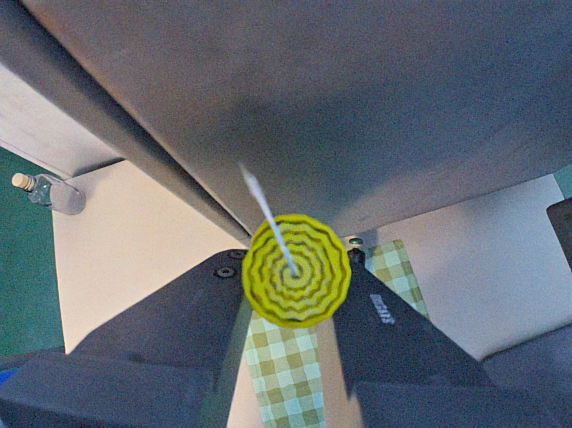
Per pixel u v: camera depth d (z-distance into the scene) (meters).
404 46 0.073
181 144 0.089
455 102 0.109
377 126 0.112
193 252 0.393
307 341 0.354
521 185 0.377
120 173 0.430
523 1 0.066
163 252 0.396
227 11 0.052
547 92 0.121
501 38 0.078
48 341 1.116
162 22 0.051
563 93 0.126
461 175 0.227
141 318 0.078
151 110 0.071
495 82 0.102
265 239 0.069
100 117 0.068
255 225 0.200
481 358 0.332
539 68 0.099
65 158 0.422
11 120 0.322
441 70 0.087
